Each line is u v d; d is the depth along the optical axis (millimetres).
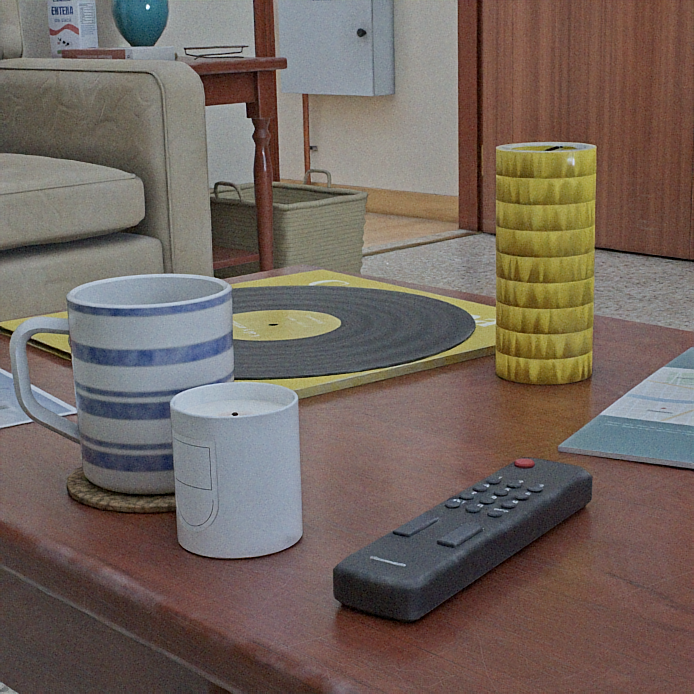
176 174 2257
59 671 739
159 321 651
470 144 4178
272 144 3517
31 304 2117
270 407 635
